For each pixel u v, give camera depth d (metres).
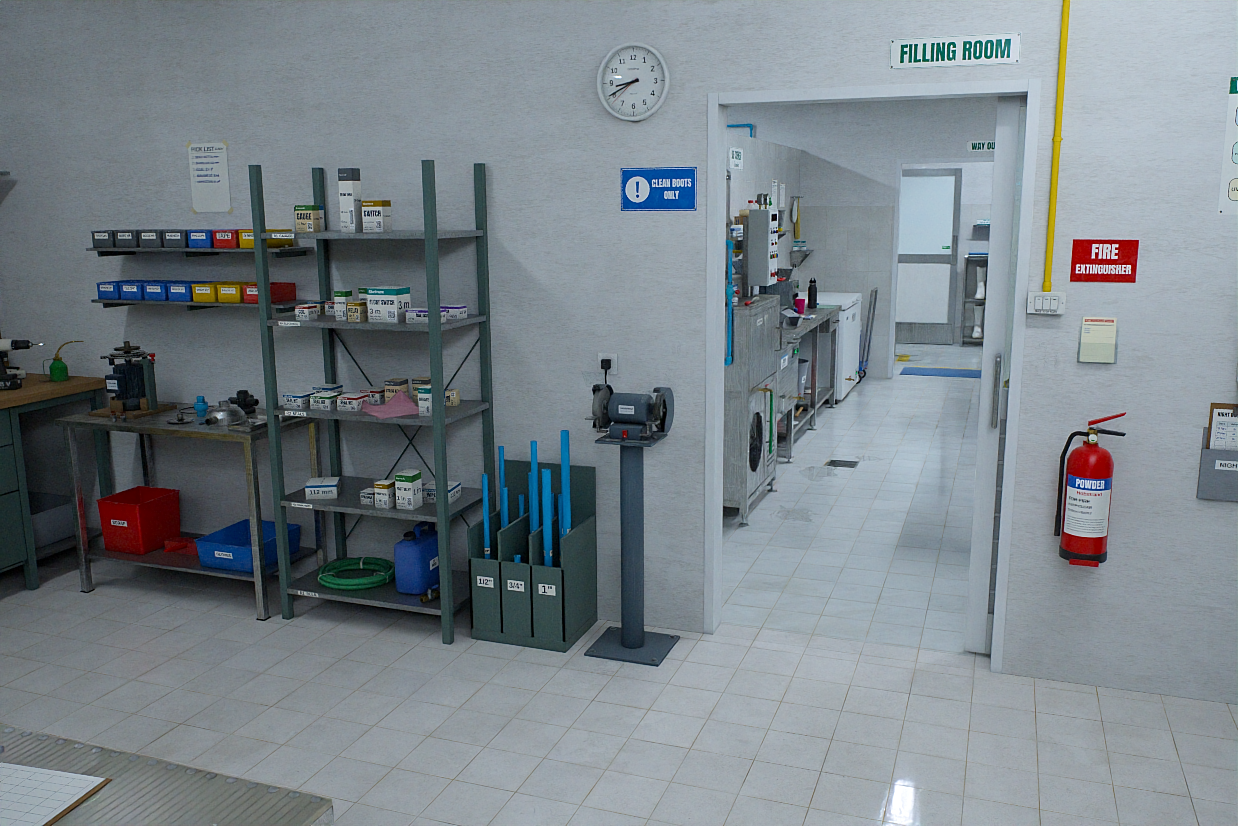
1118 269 3.454
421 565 4.262
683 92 3.849
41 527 4.877
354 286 4.495
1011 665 3.824
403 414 4.091
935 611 4.429
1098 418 3.565
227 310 4.754
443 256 4.319
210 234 4.447
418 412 4.127
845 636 4.184
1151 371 3.480
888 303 10.148
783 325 7.093
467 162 4.203
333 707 3.629
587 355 4.178
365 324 3.998
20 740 1.845
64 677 3.874
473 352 4.354
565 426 4.271
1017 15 3.420
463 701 3.665
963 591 4.652
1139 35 3.311
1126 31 3.321
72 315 5.085
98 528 5.291
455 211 4.262
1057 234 3.502
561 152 4.057
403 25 4.188
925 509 5.897
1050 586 3.723
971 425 8.089
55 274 5.074
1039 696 3.658
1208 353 3.411
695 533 4.160
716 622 4.252
